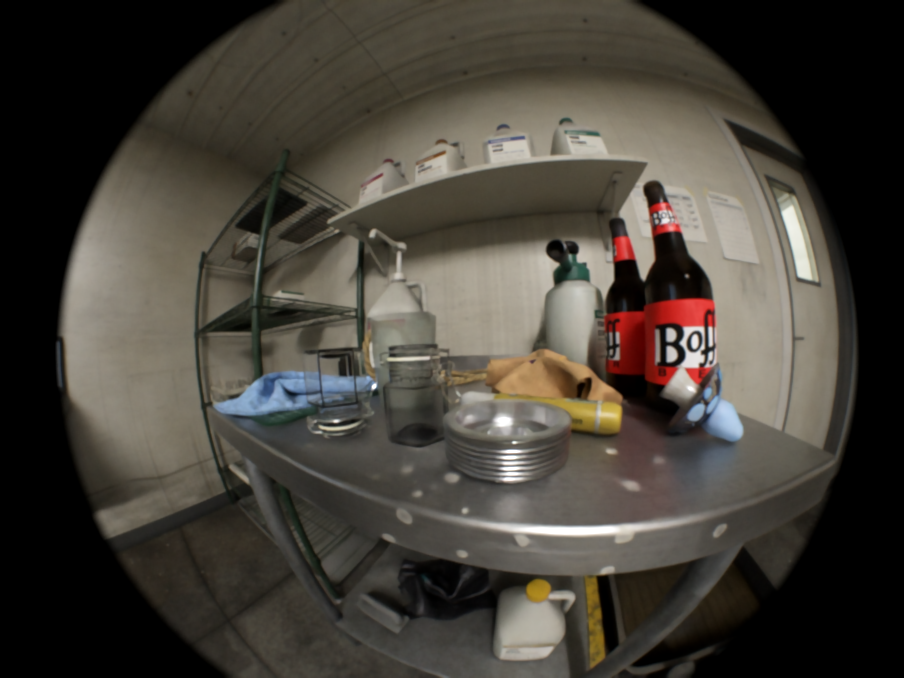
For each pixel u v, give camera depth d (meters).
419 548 0.099
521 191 0.498
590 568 0.069
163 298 0.568
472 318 0.707
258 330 0.428
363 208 0.537
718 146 0.297
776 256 0.277
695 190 0.402
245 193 0.928
